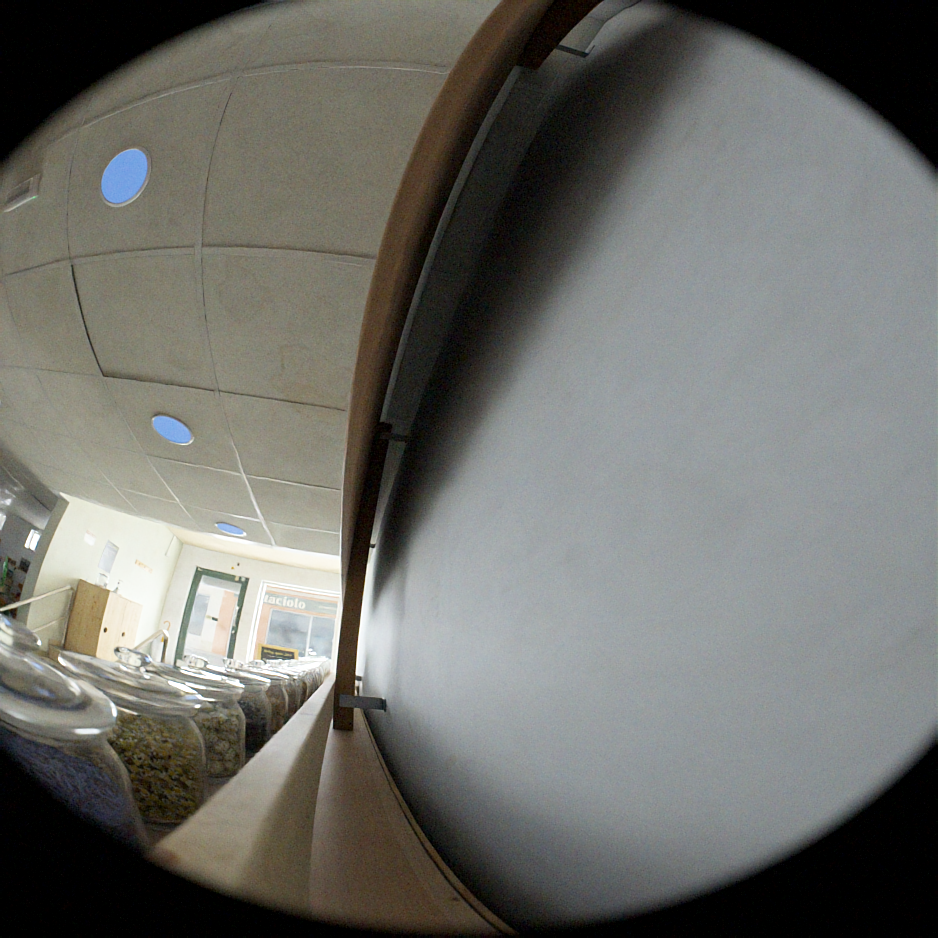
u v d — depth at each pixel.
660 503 0.106
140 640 2.942
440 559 0.383
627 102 0.120
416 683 0.359
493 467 0.282
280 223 0.586
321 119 0.359
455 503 0.375
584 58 0.185
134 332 0.775
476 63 0.068
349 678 0.609
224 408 1.108
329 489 1.581
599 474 0.145
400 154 0.469
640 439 0.124
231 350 0.896
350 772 0.265
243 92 0.223
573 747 0.093
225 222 0.550
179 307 0.738
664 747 0.059
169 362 0.904
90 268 0.524
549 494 0.184
